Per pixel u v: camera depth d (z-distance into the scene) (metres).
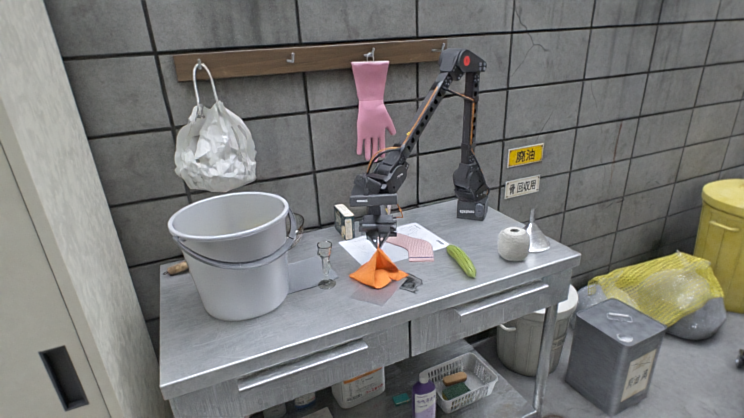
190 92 1.226
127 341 1.083
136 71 1.155
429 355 1.827
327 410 1.567
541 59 1.693
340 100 1.416
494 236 1.416
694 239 2.652
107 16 1.089
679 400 1.767
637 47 1.884
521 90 1.706
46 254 0.737
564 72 1.764
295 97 1.353
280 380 0.958
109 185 1.225
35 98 0.794
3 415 0.805
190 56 1.181
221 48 1.230
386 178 1.206
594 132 1.959
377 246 1.202
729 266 2.196
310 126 1.413
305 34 1.299
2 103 0.643
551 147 1.882
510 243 1.228
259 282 1.023
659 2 1.844
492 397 1.607
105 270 1.023
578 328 1.754
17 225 0.708
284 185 1.440
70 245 0.805
